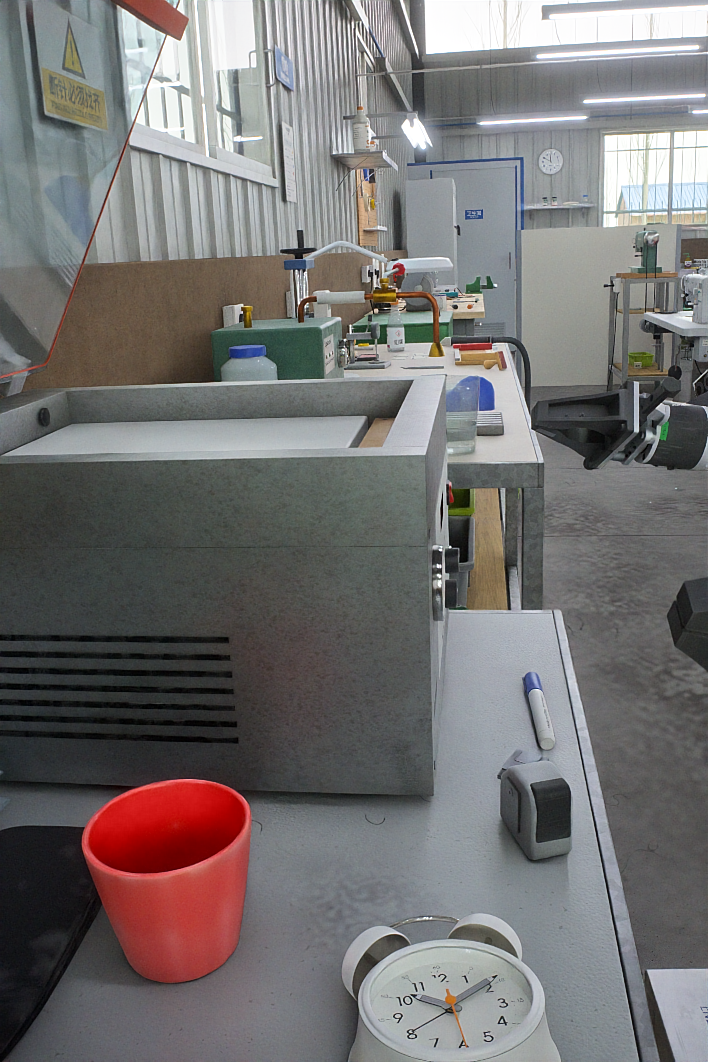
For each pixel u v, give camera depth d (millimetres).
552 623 1126
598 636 2913
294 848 722
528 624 1127
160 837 645
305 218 4149
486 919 560
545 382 8067
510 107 11393
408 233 8303
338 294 2031
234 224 2898
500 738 869
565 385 8053
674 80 11059
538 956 597
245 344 1949
